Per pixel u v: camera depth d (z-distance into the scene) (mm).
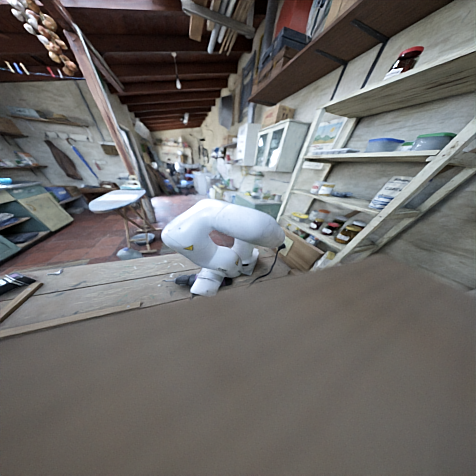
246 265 527
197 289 361
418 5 594
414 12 620
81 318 355
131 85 2425
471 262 636
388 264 94
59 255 1635
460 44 574
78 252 1707
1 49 1390
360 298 67
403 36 703
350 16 654
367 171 933
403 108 743
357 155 688
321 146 1194
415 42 673
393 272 87
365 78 862
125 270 530
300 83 1191
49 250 1706
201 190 5067
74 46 1209
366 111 813
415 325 57
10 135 2078
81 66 1287
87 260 1586
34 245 1777
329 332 52
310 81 1155
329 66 975
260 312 58
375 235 954
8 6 1043
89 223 2444
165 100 3021
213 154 4127
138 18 1381
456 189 640
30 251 1667
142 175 3893
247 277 537
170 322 52
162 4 1199
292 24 1132
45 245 1792
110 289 450
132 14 1340
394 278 82
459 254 662
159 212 3175
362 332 53
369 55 829
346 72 946
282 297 65
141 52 1636
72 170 2556
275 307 60
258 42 1715
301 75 1089
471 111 577
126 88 2432
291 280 75
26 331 322
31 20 854
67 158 2500
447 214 674
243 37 1768
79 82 2010
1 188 1481
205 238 260
